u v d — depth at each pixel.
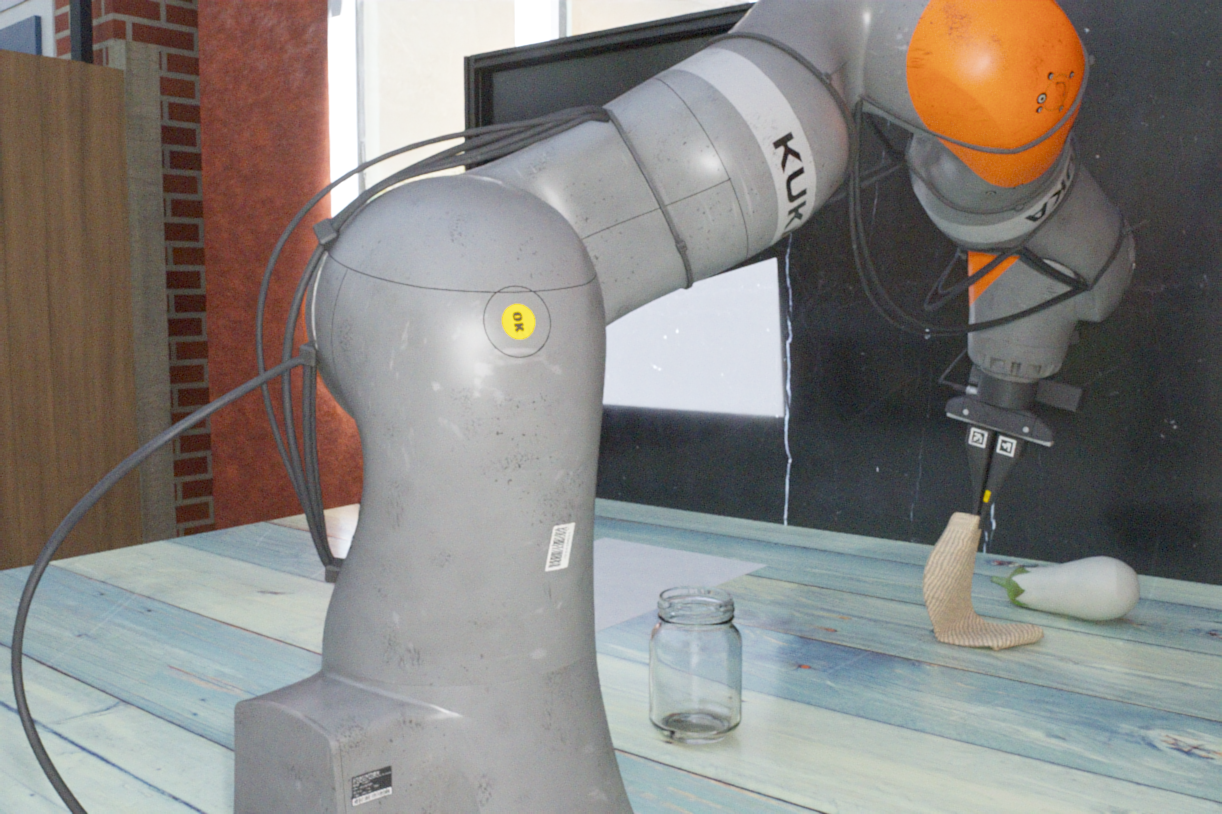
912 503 1.713
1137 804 0.828
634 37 1.932
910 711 1.025
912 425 1.703
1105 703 1.037
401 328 0.571
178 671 1.136
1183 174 1.438
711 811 0.828
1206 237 1.427
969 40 0.723
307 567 1.576
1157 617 1.312
